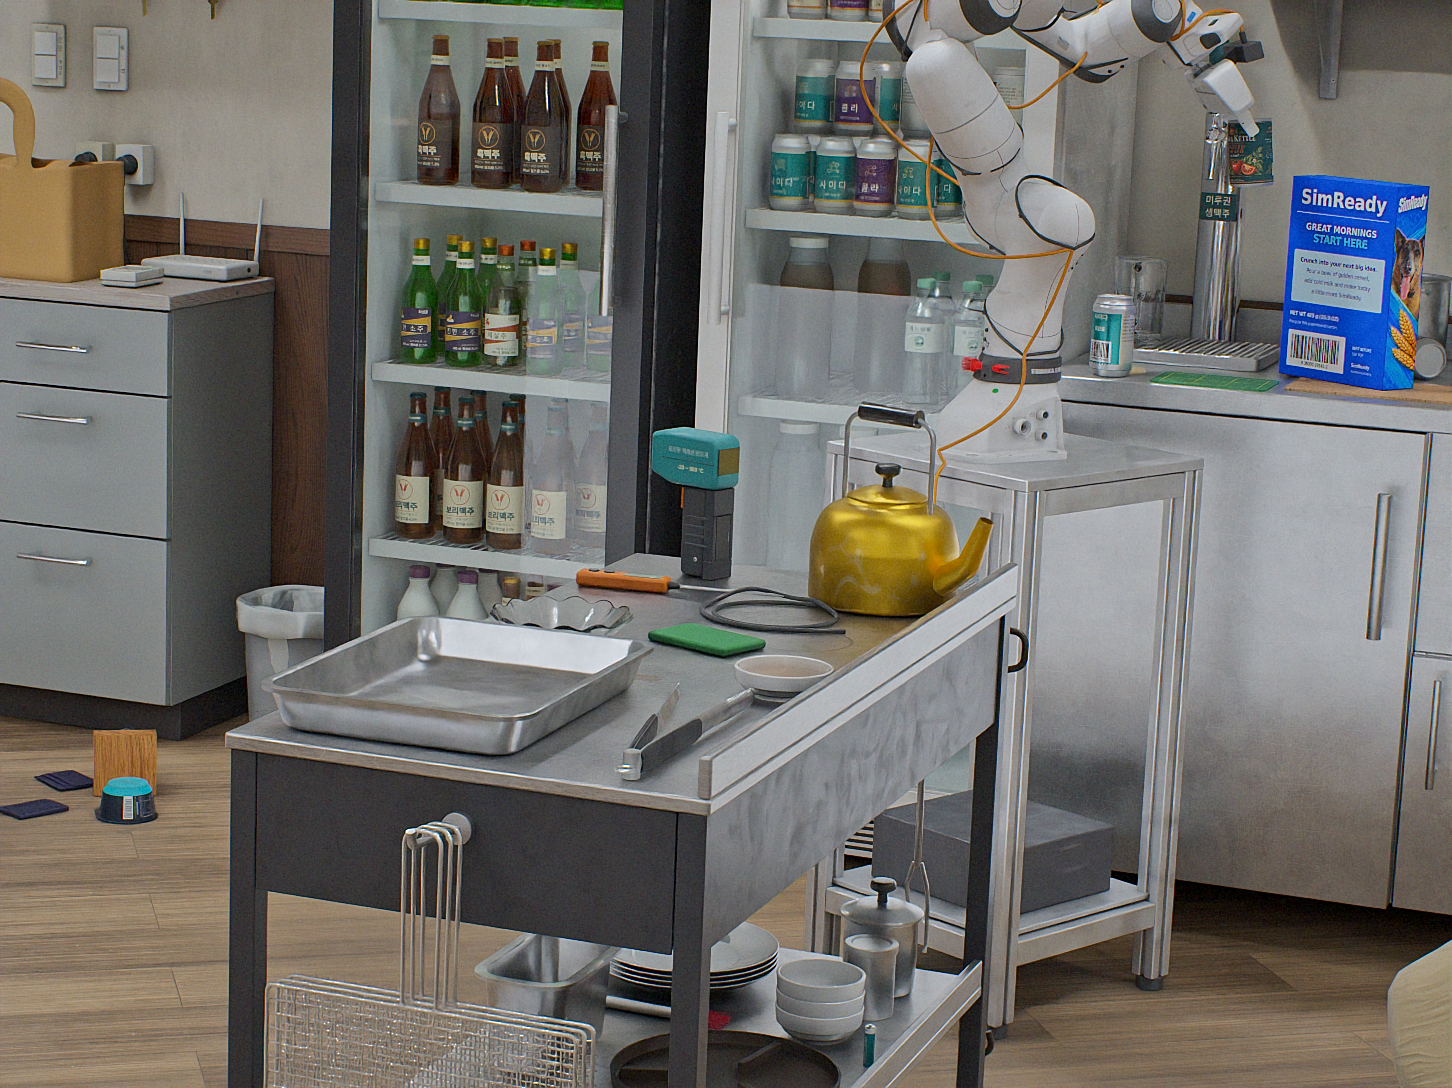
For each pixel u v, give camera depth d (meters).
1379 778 4.704
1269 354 4.970
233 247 5.987
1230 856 4.807
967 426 4.394
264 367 5.966
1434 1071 2.211
